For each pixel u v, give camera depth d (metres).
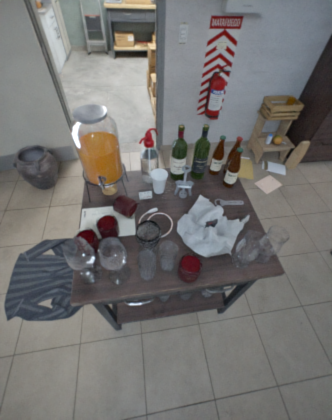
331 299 1.655
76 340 1.418
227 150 2.779
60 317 1.489
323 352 1.436
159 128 2.478
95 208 1.016
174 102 2.266
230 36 1.878
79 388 1.270
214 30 1.827
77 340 1.419
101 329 1.465
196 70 2.053
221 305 1.389
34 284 1.624
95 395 1.254
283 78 2.240
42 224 1.967
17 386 1.266
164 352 1.398
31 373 1.305
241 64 2.072
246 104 2.407
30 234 1.897
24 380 1.283
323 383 1.334
